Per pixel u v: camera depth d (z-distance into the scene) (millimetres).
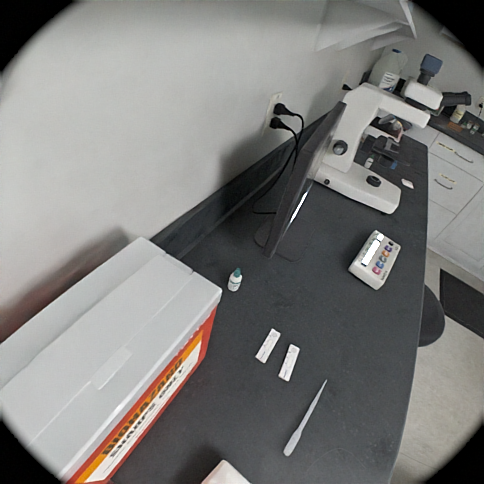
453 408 1210
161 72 318
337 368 497
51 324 229
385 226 857
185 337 260
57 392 191
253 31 427
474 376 1361
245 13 382
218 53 387
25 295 307
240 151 650
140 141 354
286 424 414
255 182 810
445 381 1316
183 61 338
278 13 456
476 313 1704
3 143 202
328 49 800
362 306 612
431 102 662
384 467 384
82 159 289
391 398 472
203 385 433
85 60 228
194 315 267
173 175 463
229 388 438
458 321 1628
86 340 225
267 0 405
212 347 480
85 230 350
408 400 475
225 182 669
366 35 774
